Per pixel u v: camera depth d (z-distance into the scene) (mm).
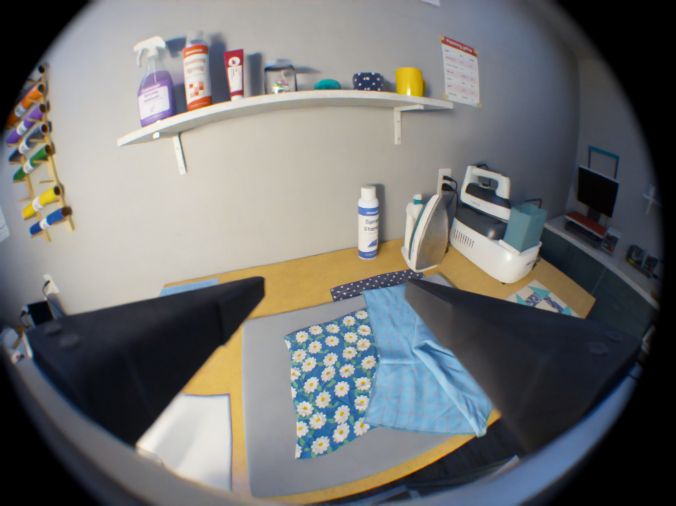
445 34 479
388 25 452
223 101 489
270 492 188
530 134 779
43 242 425
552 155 903
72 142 350
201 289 66
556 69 567
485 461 568
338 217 760
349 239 814
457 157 753
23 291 426
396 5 408
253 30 397
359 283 640
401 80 482
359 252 749
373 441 261
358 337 459
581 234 885
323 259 769
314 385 366
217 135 533
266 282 678
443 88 598
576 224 996
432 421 270
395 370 375
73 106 292
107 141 414
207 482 189
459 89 605
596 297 721
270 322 518
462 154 751
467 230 663
